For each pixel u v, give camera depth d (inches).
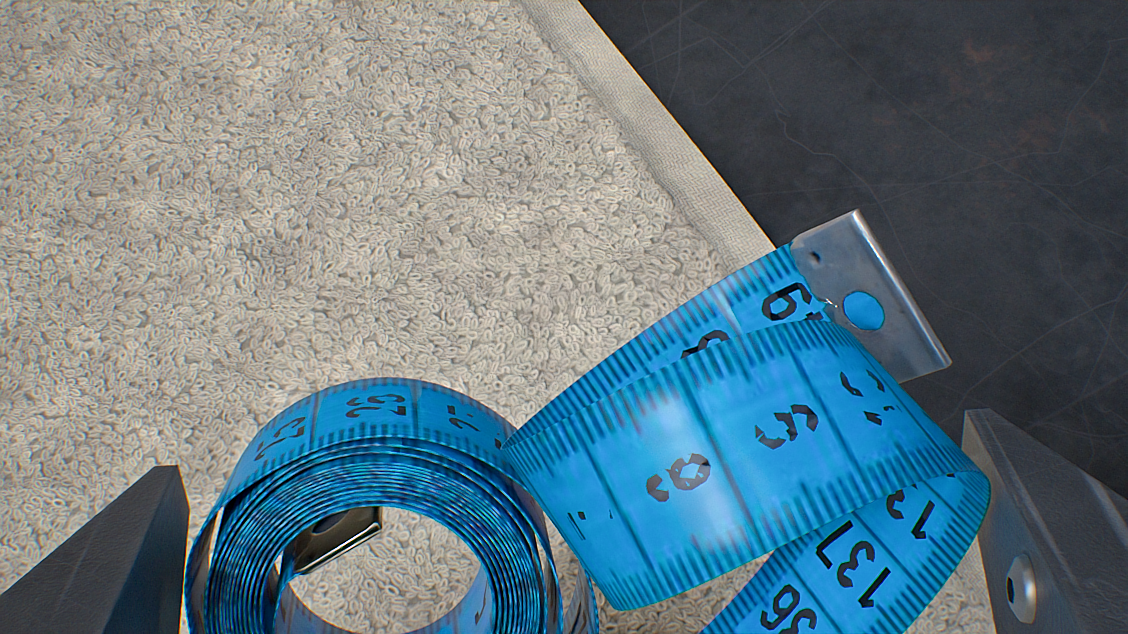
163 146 12.41
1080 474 6.04
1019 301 11.71
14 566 10.86
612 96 12.46
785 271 6.80
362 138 12.36
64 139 12.48
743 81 12.68
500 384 11.37
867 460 5.58
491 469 6.48
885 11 12.96
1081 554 5.50
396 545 10.84
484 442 6.52
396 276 11.80
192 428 11.29
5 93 12.72
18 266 11.96
